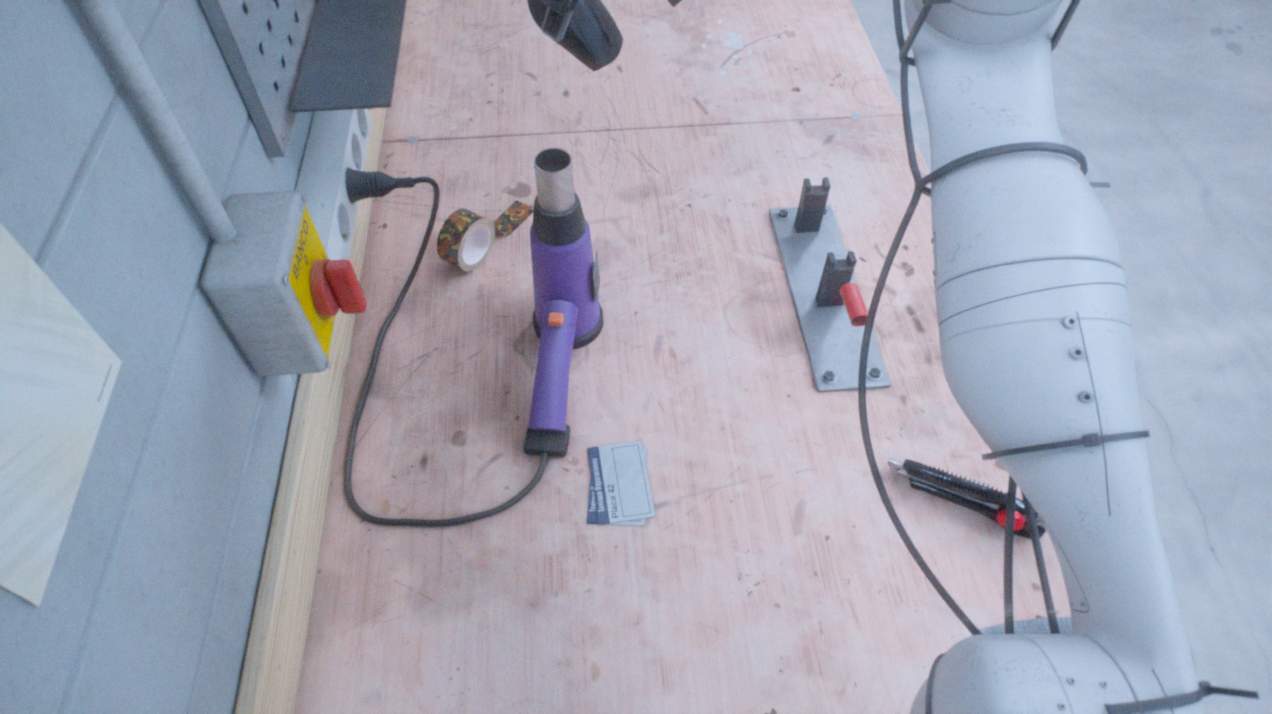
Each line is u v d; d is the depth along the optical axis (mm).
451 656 710
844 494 807
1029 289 401
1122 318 403
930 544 775
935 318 943
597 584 750
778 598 743
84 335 460
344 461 825
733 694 692
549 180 746
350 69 790
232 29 658
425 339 919
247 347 655
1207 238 2291
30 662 403
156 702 511
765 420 858
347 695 690
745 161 1107
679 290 966
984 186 436
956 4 463
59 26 461
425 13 1321
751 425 854
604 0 1349
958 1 459
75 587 441
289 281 614
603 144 1127
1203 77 2751
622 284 971
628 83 1211
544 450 822
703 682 698
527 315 942
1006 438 415
